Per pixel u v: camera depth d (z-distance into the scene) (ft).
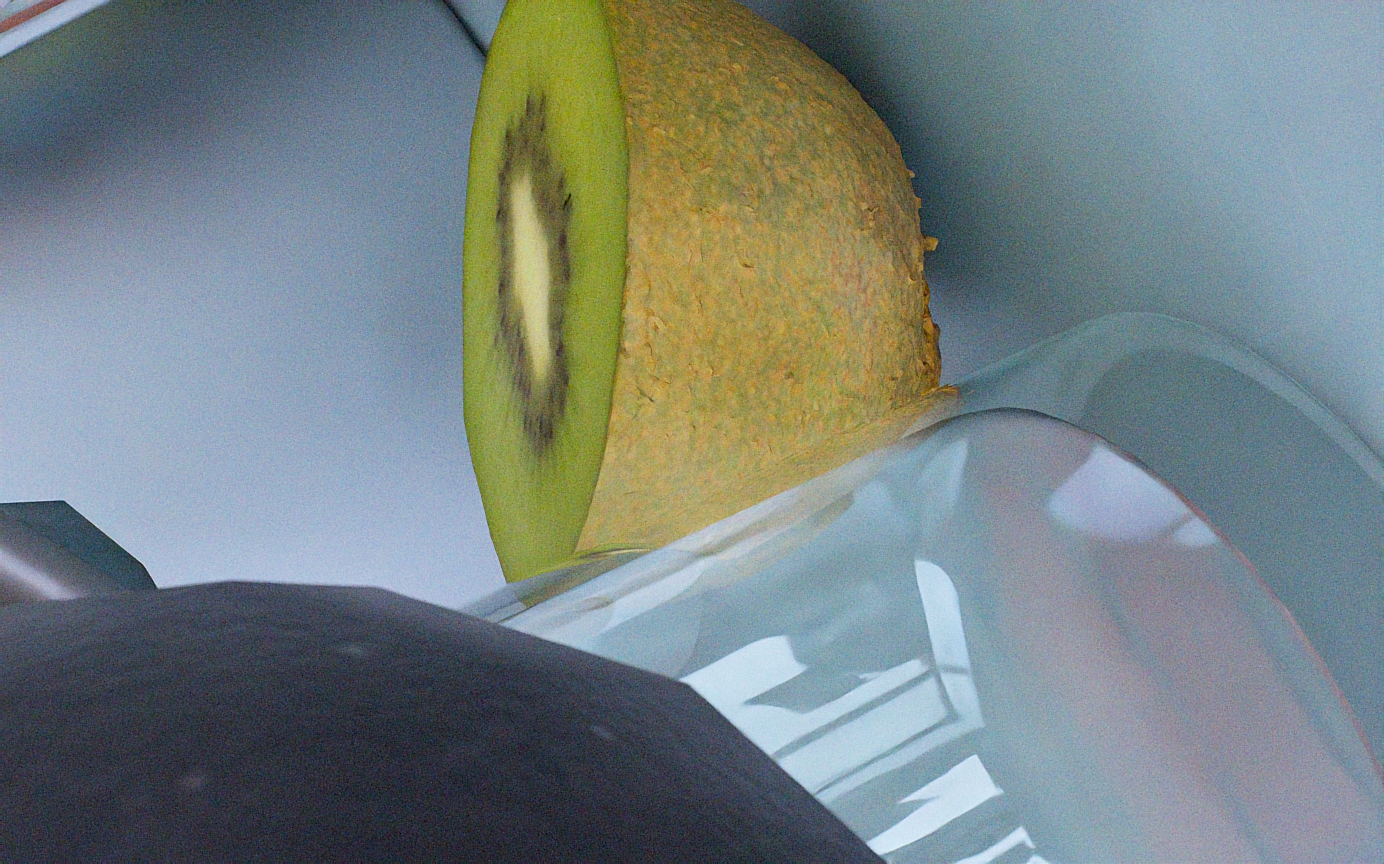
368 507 1.076
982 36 0.754
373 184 1.089
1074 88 0.724
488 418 0.857
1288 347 0.690
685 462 0.744
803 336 0.754
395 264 1.083
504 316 0.841
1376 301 0.647
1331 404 0.685
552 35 0.807
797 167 0.758
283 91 1.100
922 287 0.795
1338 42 0.613
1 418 1.024
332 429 1.067
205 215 1.069
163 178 1.072
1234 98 0.659
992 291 0.821
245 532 1.054
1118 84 0.703
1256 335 0.701
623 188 0.735
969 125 0.785
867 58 0.822
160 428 1.042
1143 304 0.745
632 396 0.732
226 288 1.061
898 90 0.814
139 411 1.041
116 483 1.035
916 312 0.795
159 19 1.124
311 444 1.064
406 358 1.080
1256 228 0.678
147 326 1.048
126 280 1.052
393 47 1.118
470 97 1.112
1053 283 0.785
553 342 0.787
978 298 0.832
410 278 1.084
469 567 1.104
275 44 1.114
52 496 1.026
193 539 1.046
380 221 1.085
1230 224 0.687
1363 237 0.639
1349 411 0.679
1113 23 0.692
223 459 1.050
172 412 1.044
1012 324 0.820
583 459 0.754
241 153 1.083
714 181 0.740
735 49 0.774
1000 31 0.744
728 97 0.758
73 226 1.056
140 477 1.038
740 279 0.742
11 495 1.020
